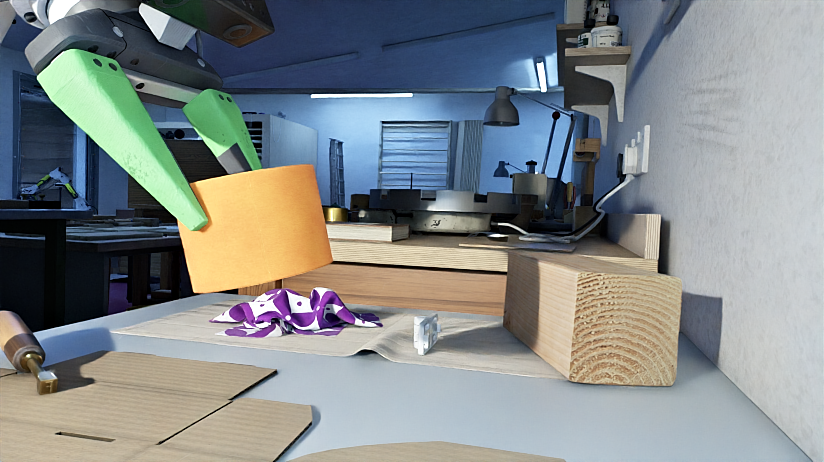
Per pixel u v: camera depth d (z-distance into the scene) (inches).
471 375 19.28
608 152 81.62
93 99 10.96
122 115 11.12
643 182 44.46
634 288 18.47
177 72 14.22
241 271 12.00
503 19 232.23
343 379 18.32
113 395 15.86
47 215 78.16
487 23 234.76
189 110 15.39
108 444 12.76
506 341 24.31
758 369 17.66
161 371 18.14
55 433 13.29
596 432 14.75
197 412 14.78
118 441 12.93
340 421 14.80
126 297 212.13
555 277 20.21
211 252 12.09
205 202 11.98
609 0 86.91
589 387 18.50
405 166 413.09
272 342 22.65
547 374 19.65
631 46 58.53
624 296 18.45
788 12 16.74
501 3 214.89
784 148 16.42
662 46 38.88
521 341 23.60
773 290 16.71
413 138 408.26
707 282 24.02
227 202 11.91
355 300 37.67
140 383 16.94
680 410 16.71
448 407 16.12
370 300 37.41
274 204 12.15
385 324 26.78
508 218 49.98
